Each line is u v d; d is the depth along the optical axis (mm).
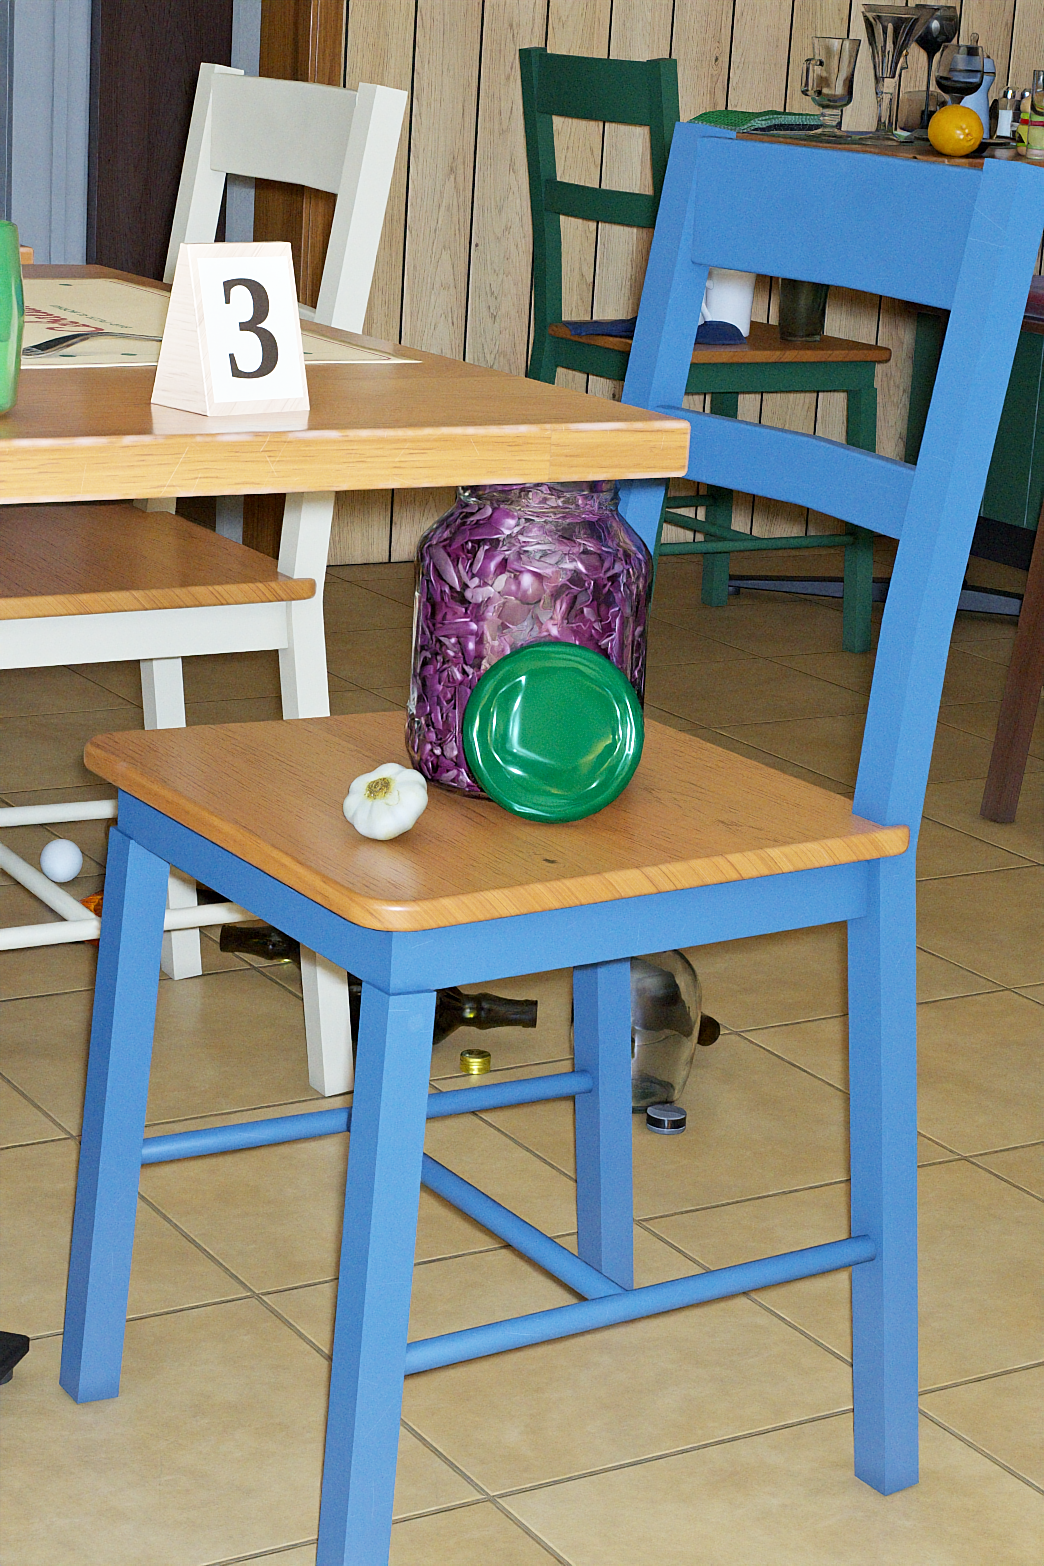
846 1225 2383
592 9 4911
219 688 4037
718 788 1883
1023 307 1773
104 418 1328
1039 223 1763
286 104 2558
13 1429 1971
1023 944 3134
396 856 1696
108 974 1943
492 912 1645
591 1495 1931
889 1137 1880
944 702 4212
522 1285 2237
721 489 4722
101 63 5724
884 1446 1941
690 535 5279
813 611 4790
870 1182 1897
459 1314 2182
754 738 3941
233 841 1736
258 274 1373
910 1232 1909
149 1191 2367
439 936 1657
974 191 1777
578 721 1772
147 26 5757
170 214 5881
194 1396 2032
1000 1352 2173
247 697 3996
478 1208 1928
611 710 1773
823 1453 2006
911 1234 1910
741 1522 1908
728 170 1983
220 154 2649
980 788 3756
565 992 2897
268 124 2583
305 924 1723
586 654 1771
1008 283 1762
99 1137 1963
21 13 5663
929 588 1790
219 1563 1821
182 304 1355
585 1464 1971
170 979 2866
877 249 1878
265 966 2920
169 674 2773
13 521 2631
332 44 4669
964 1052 2797
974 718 4128
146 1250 2258
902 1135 1886
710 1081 2682
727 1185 2449
